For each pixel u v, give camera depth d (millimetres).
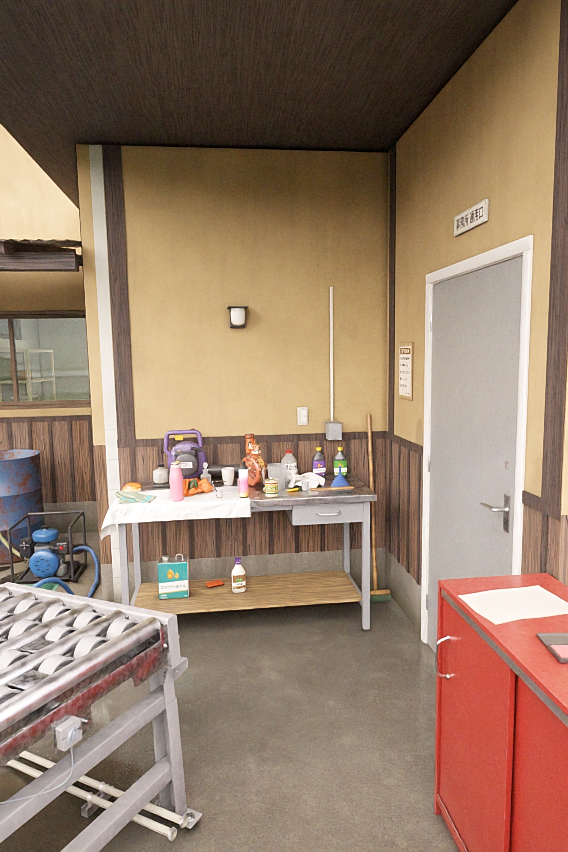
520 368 2157
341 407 3860
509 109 2201
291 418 3827
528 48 2059
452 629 1886
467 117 2555
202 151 3553
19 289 5153
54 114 3061
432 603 3169
